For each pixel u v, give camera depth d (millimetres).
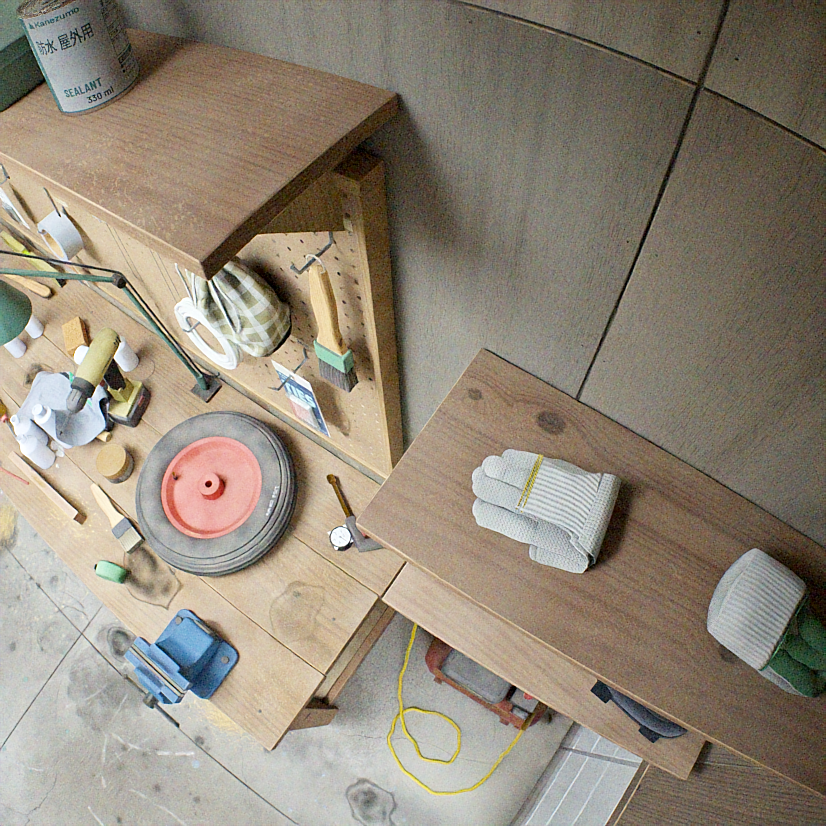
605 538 544
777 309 374
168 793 1655
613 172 378
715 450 538
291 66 454
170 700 1023
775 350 402
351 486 1298
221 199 371
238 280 670
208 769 1704
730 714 457
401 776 1708
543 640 501
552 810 1341
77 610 1953
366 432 987
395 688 1849
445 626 887
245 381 1191
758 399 452
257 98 431
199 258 345
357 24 394
